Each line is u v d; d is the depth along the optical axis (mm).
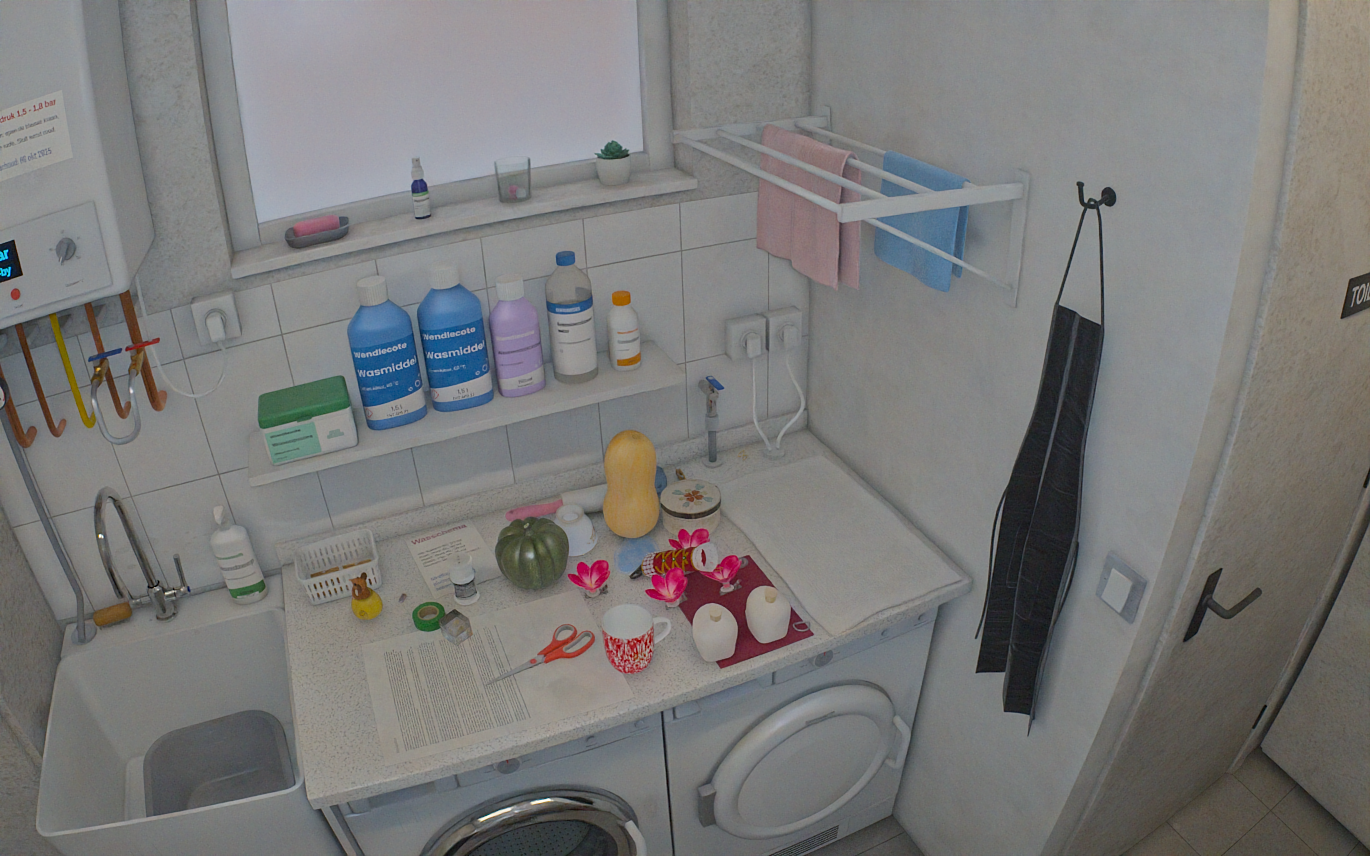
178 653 1535
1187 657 1374
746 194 1770
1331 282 1061
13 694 1182
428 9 1464
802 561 1659
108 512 1470
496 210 1560
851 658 1659
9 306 993
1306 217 953
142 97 1200
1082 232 1154
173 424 1467
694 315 1847
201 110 1260
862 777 1825
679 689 1389
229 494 1576
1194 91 899
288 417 1409
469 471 1787
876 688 1761
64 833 1053
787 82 1694
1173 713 1486
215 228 1359
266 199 1491
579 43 1614
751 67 1649
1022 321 1323
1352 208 1013
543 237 1634
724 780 1621
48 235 985
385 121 1527
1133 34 959
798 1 1621
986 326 1409
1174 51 907
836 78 1627
